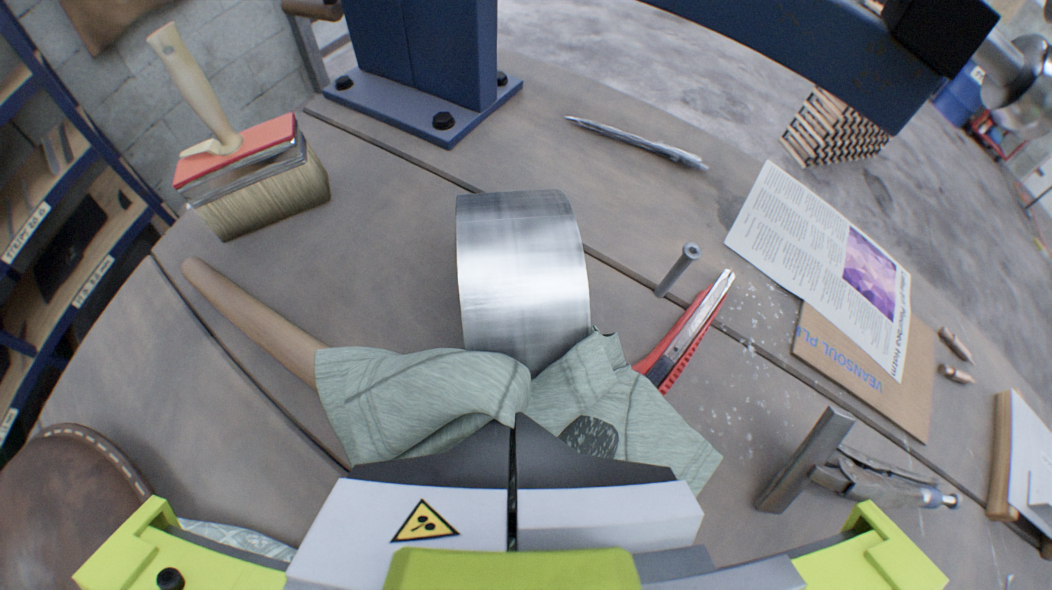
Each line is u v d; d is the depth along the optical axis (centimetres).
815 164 162.1
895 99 12.6
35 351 57.1
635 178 31.1
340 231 27.3
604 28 209.2
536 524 6.4
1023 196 214.3
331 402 18.7
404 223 27.8
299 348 19.8
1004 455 18.2
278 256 26.1
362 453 14.0
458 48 26.9
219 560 5.4
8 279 63.8
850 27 11.7
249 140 21.5
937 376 23.8
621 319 25.2
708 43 214.7
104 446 14.9
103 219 77.8
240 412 20.8
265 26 121.6
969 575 14.7
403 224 27.8
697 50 207.0
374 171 30.2
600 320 25.1
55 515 10.1
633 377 21.7
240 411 20.8
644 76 184.1
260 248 26.4
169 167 118.2
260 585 5.1
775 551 18.3
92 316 94.1
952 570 15.4
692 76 189.5
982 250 154.7
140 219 81.1
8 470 10.3
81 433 14.8
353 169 30.2
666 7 16.7
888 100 12.9
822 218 30.9
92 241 75.6
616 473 8.2
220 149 20.5
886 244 144.0
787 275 27.3
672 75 187.6
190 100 16.3
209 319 23.4
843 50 12.8
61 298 66.3
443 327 24.3
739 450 21.4
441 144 31.1
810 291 26.4
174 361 21.7
